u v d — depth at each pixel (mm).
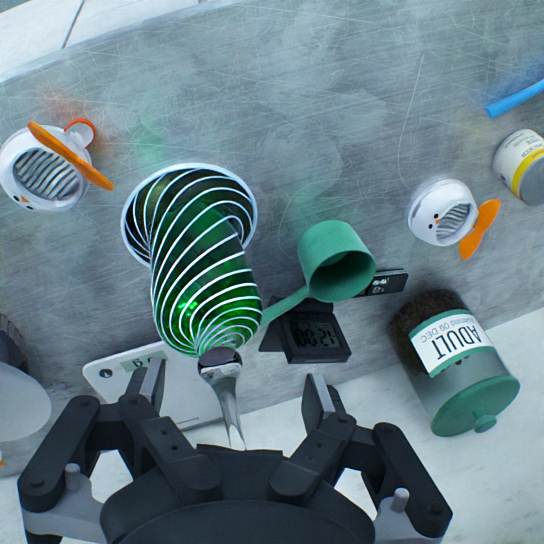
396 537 136
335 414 192
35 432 691
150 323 584
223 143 442
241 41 378
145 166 437
